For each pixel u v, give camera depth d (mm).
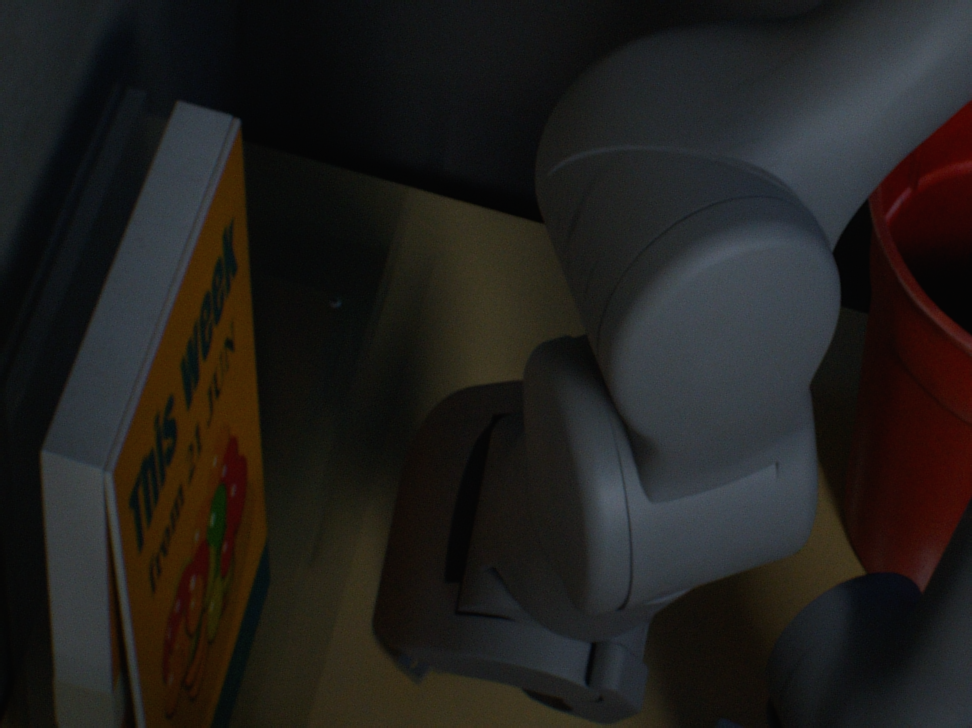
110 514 758
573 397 652
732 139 605
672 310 593
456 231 1148
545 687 818
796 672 854
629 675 802
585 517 649
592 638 775
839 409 1125
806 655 852
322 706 970
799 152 607
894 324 973
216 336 858
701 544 663
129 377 771
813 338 621
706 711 1006
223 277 858
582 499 648
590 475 646
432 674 990
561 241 627
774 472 664
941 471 991
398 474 1052
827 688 841
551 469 664
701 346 602
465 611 810
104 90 951
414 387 1084
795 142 607
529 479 716
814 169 610
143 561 796
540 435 670
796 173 609
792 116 607
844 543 1076
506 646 796
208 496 875
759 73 614
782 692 861
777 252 597
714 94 613
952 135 1045
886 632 834
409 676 971
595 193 613
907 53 605
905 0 605
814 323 617
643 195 603
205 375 850
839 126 608
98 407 761
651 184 603
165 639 836
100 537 765
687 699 1008
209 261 835
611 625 749
